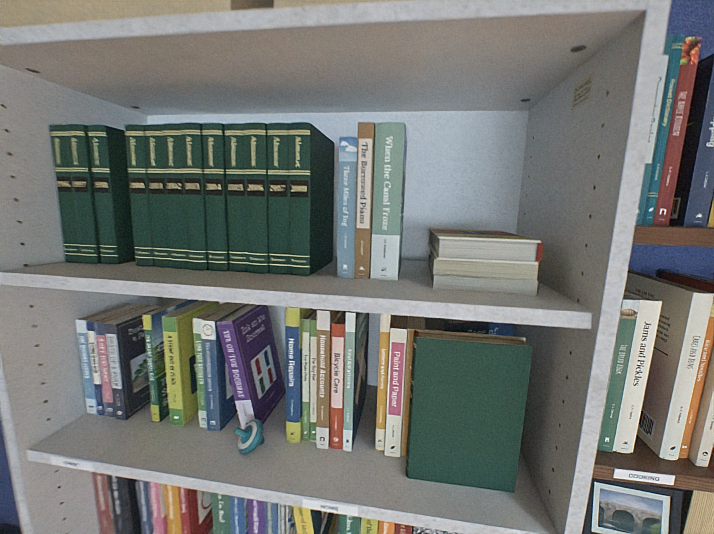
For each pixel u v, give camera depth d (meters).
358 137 0.457
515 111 0.607
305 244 0.492
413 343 0.460
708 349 0.454
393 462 0.516
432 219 0.661
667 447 0.477
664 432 0.477
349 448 0.535
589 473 0.372
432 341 0.446
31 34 0.388
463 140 0.629
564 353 0.417
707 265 0.614
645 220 0.444
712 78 0.415
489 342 0.437
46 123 0.520
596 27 0.327
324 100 0.582
